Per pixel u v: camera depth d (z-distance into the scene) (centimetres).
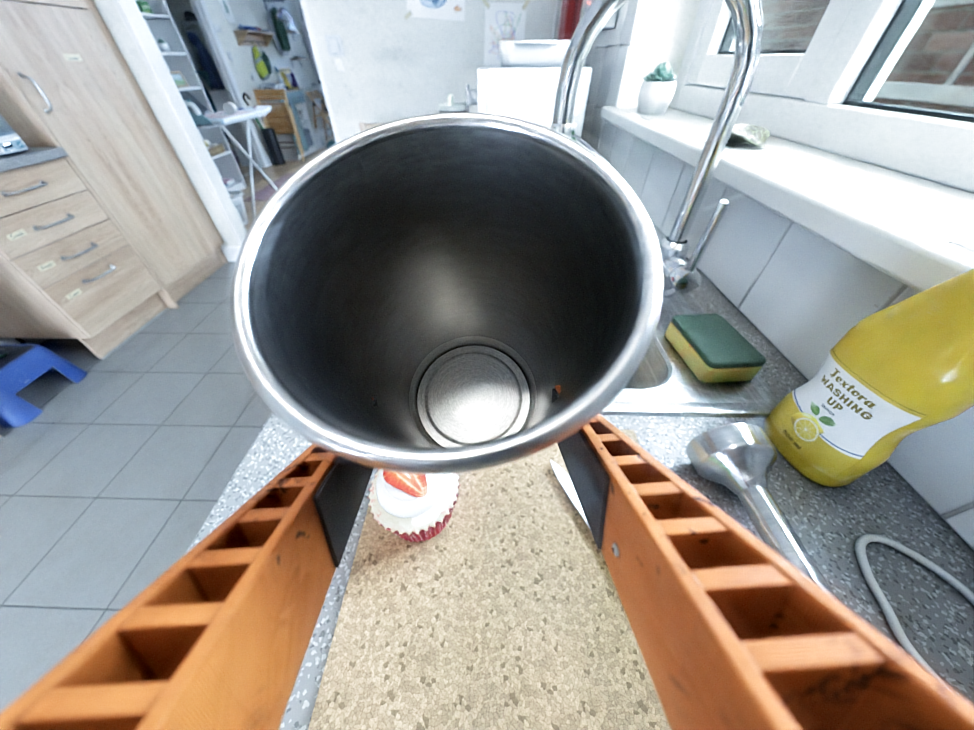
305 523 6.6
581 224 8.6
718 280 53.5
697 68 84.8
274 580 5.5
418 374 17.4
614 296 7.7
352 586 23.6
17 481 127.0
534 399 16.7
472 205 10.4
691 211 44.2
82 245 163.7
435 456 5.1
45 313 157.9
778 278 42.4
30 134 150.2
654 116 82.9
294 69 568.2
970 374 19.9
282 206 7.5
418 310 14.2
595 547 25.3
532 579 23.8
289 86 537.5
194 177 224.2
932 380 21.1
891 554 25.1
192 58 626.3
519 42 95.6
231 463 132.0
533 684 19.8
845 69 48.9
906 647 20.8
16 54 139.5
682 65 90.4
